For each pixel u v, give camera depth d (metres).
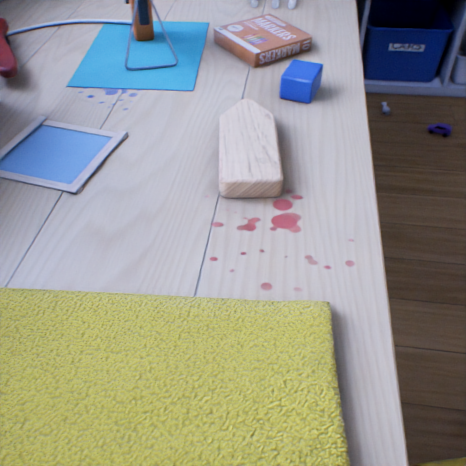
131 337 0.373
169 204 0.497
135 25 0.748
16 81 0.679
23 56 0.733
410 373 1.209
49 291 0.408
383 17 2.318
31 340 0.371
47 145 0.569
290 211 0.489
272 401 0.336
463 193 1.696
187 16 0.844
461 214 1.620
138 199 0.503
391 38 2.057
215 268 0.435
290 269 0.434
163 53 0.739
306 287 0.420
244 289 0.418
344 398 0.348
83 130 0.589
